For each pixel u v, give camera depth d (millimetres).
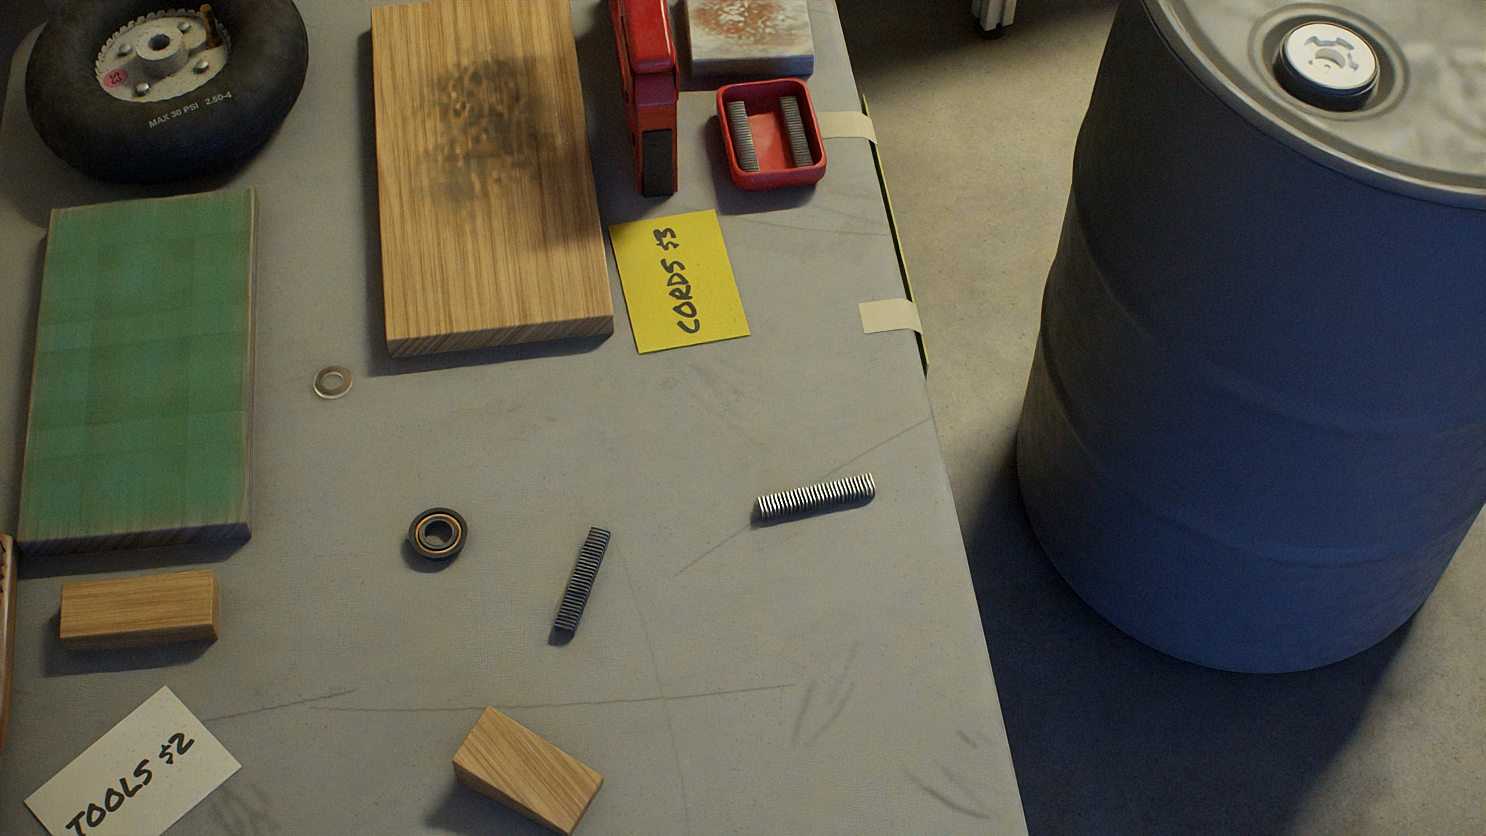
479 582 1114
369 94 1330
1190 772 1861
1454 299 1407
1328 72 1374
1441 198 1317
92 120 1239
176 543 1119
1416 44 1403
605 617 1103
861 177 1295
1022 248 2231
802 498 1141
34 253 1245
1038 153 2316
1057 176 2296
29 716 1055
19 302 1222
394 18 1347
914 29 2431
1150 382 1627
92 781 1032
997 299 2188
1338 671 1927
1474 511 1727
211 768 1040
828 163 1302
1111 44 1561
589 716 1067
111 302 1199
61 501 1114
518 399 1187
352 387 1189
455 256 1225
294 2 1383
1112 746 1877
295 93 1294
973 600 1117
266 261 1244
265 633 1091
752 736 1063
